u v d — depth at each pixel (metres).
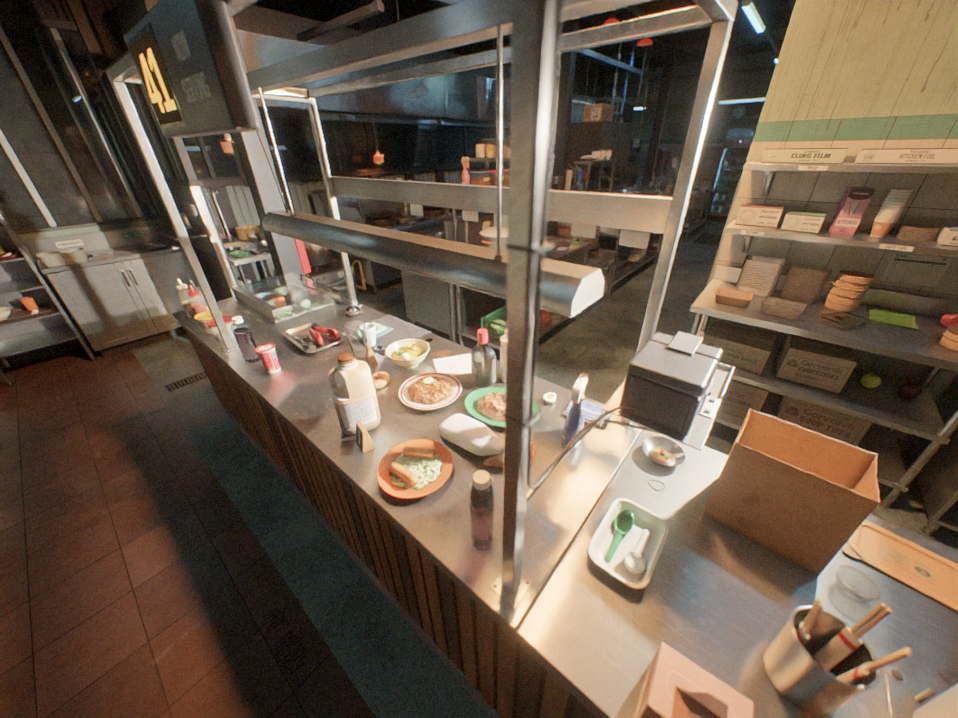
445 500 0.918
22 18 2.770
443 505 0.906
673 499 0.911
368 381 1.071
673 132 9.281
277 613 1.489
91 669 1.336
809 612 0.534
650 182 7.383
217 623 1.460
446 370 1.452
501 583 0.739
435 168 6.193
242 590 1.569
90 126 4.173
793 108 1.921
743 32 5.966
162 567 1.661
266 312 1.905
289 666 1.335
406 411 1.231
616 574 0.726
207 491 2.029
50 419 2.600
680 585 0.733
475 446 0.996
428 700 1.247
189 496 2.001
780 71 1.899
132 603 1.530
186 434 2.441
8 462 2.242
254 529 1.821
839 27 1.721
